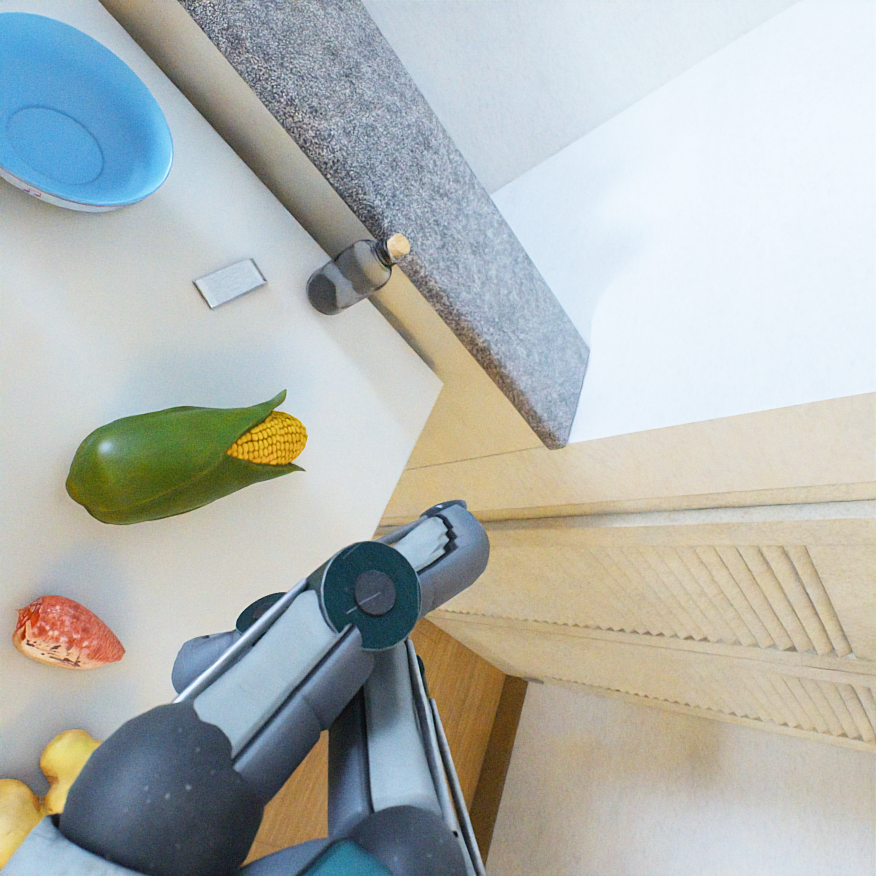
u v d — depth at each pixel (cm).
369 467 42.1
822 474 45.5
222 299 34.7
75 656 24.0
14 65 26.8
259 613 10.9
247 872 5.3
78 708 25.4
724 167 72.0
